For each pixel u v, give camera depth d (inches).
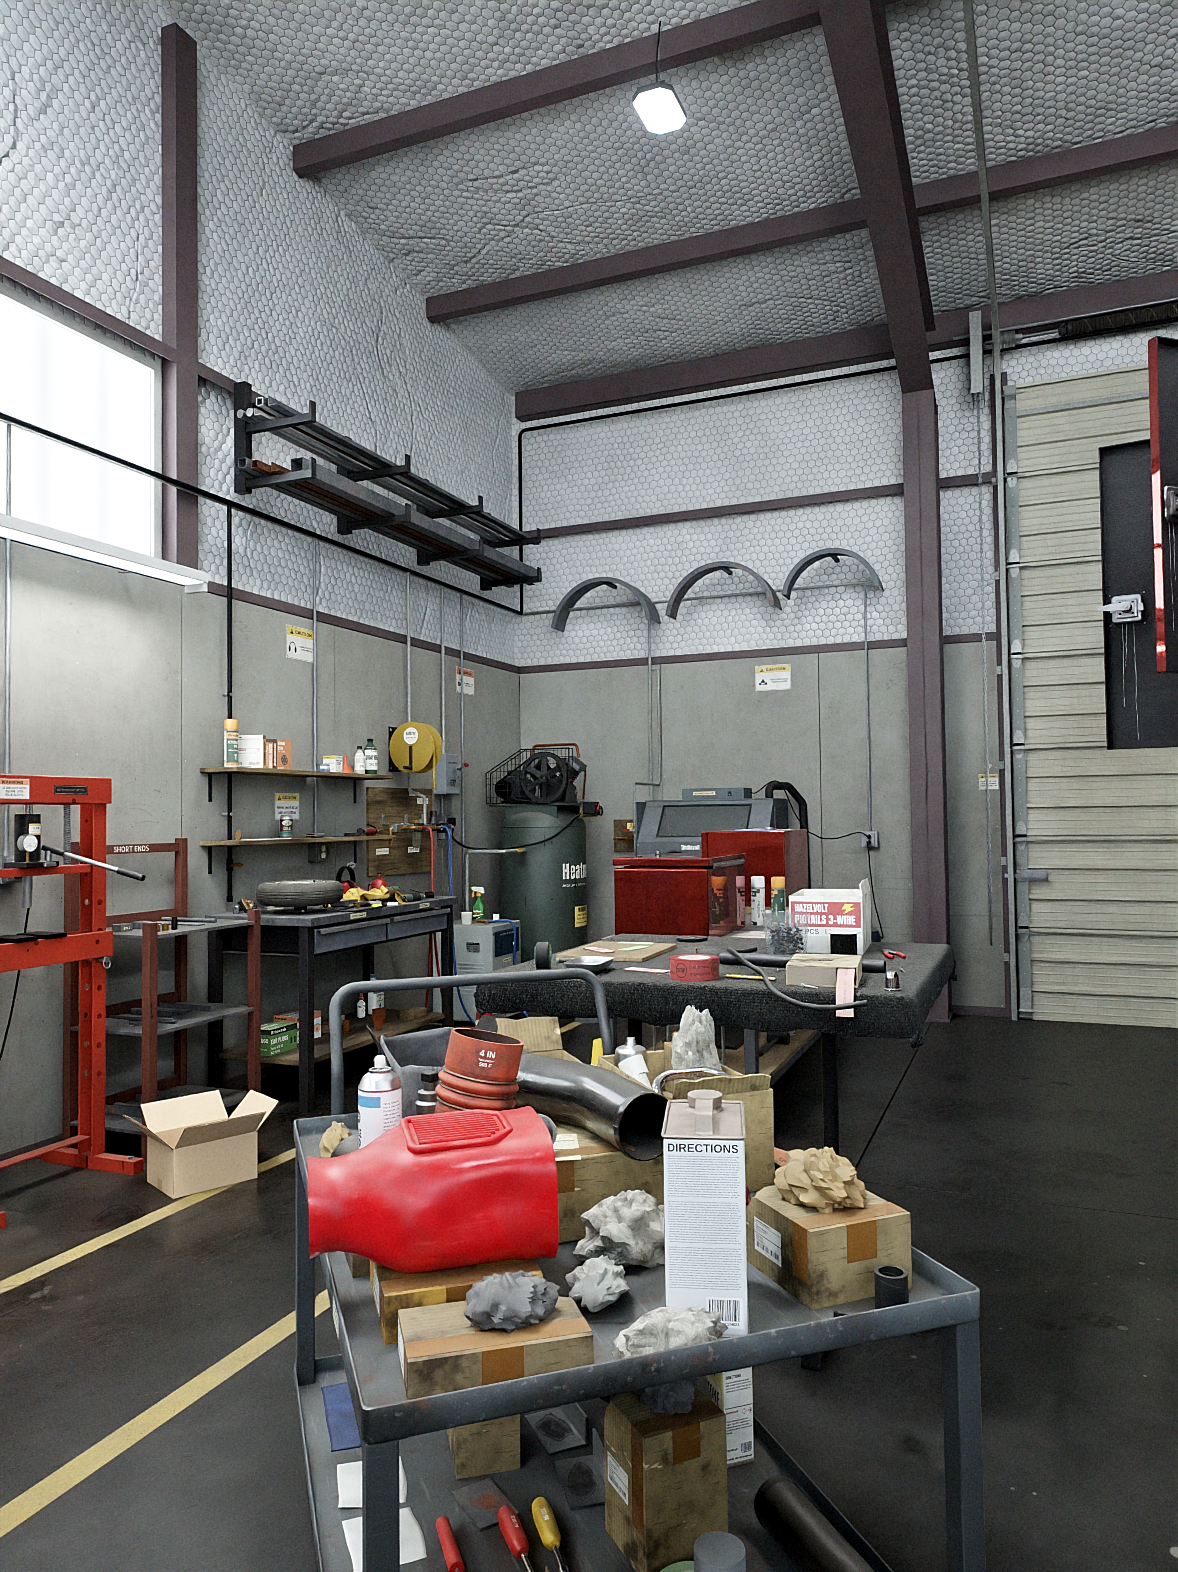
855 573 291.79
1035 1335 106.40
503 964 270.31
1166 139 219.70
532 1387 45.81
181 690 197.83
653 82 214.41
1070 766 266.31
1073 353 272.26
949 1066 218.90
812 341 293.33
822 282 271.65
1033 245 254.37
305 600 237.39
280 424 208.07
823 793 289.97
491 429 321.22
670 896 176.47
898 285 238.45
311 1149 82.30
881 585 281.91
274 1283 120.44
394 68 214.24
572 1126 70.51
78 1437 90.97
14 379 170.93
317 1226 52.98
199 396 208.81
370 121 228.86
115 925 170.74
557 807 306.94
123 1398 96.97
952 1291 55.71
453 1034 65.42
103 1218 140.97
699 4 197.57
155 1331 109.56
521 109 217.04
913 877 268.98
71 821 174.58
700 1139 52.35
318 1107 193.71
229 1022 207.08
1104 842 262.80
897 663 283.40
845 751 288.01
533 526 329.99
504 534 296.68
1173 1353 102.67
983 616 266.70
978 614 279.29
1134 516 149.72
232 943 201.23
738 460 305.37
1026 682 269.90
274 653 221.94
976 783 274.99
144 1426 92.42
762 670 297.31
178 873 193.00
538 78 213.60
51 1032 170.14
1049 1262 123.50
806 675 292.62
